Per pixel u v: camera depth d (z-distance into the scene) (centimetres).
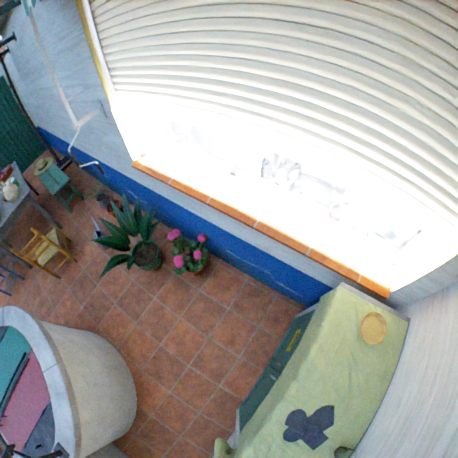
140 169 131.6
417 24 17.5
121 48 63.1
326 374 64.4
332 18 28.3
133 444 100.3
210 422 118.3
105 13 47.4
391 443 32.1
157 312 167.3
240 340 155.5
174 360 146.1
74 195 223.7
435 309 57.8
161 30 49.9
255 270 164.8
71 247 200.5
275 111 59.3
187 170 124.1
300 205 99.7
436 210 47.3
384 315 74.4
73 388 70.2
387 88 34.6
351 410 54.5
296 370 69.4
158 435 108.6
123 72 75.6
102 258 193.9
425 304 66.5
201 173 118.7
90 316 161.5
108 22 51.5
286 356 108.8
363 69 34.5
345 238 95.1
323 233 98.1
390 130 42.0
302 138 62.2
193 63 58.0
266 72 49.7
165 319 164.3
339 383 61.7
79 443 47.8
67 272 184.2
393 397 50.3
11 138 230.3
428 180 43.5
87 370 92.0
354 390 59.1
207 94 67.1
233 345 153.4
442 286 58.3
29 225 219.1
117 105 97.3
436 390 32.8
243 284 180.6
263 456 47.2
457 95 22.5
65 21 49.2
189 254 179.5
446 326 46.3
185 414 121.4
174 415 120.3
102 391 91.9
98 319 160.7
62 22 50.0
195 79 63.9
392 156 47.2
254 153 85.4
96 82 83.3
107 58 71.1
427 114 31.8
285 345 129.7
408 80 29.5
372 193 60.1
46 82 113.4
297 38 37.5
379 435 40.3
